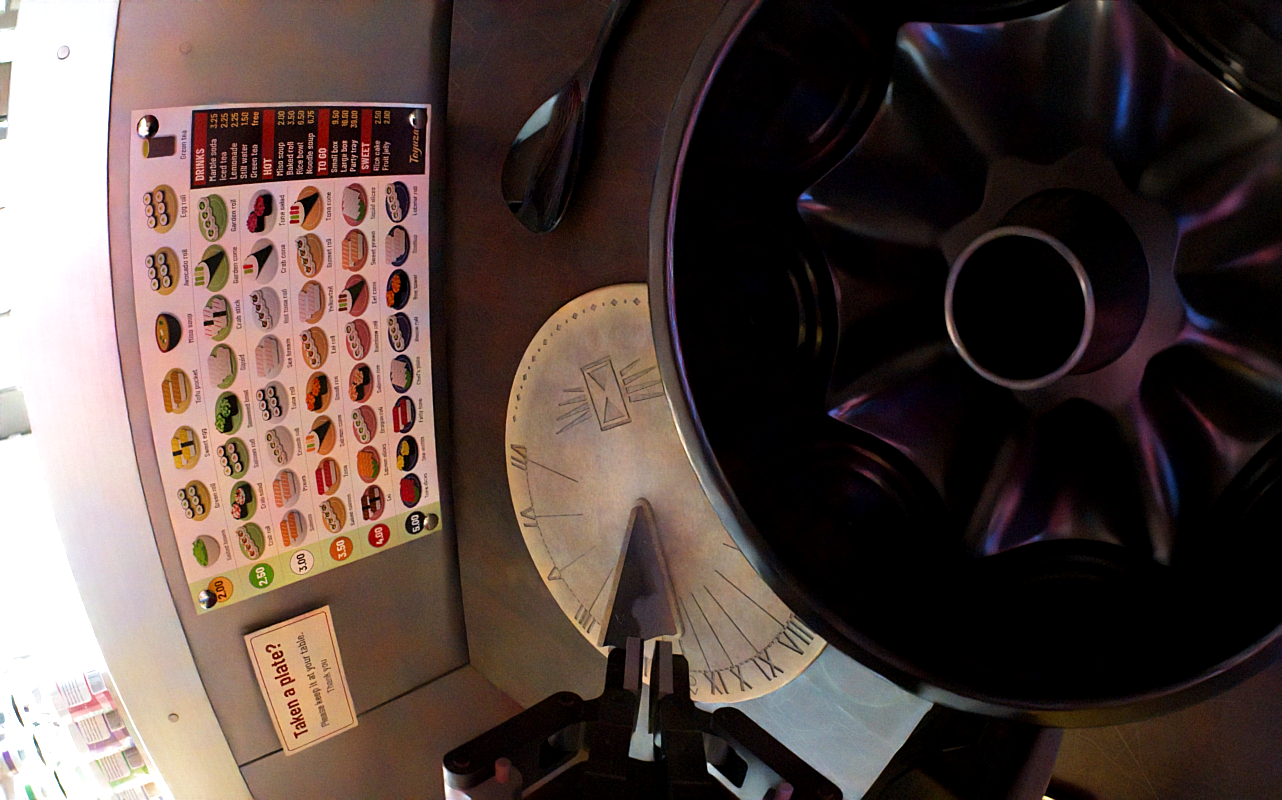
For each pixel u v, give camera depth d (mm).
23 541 1986
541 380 430
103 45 265
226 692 421
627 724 213
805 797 183
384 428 485
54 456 296
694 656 388
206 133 334
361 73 416
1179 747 207
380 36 418
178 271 342
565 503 438
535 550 470
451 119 457
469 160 450
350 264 436
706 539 365
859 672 322
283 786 467
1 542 1928
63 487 303
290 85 379
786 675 345
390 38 424
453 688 607
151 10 288
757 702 371
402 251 465
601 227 381
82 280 295
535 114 384
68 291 289
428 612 568
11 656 1346
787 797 186
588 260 393
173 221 332
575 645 475
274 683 440
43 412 287
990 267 248
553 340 415
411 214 463
